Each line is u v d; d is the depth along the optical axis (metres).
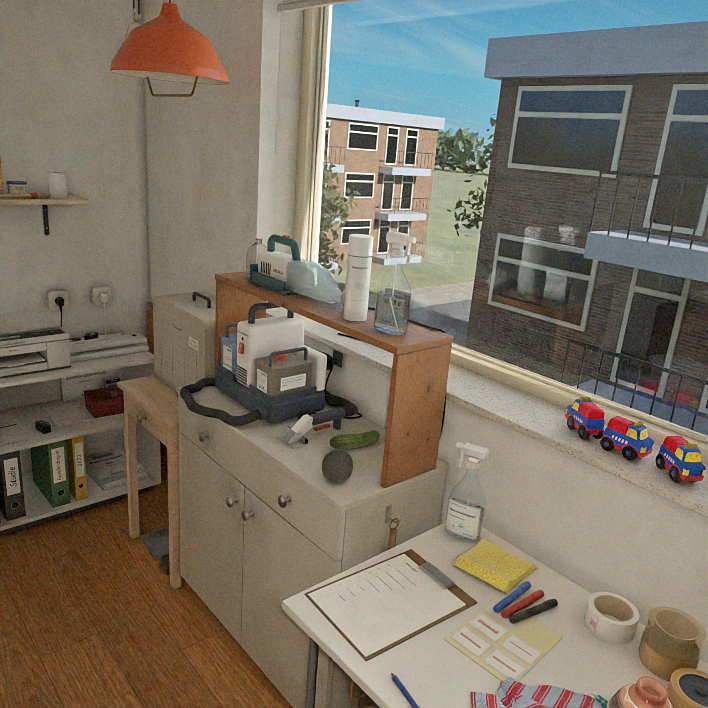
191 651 2.180
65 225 2.907
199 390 2.171
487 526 1.744
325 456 1.677
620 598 1.392
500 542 1.640
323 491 1.622
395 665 1.226
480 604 1.410
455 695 1.169
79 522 2.830
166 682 2.051
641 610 1.431
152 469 3.108
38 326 2.637
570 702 1.163
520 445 1.618
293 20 2.254
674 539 1.349
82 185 2.905
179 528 2.396
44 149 2.762
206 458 2.111
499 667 1.239
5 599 2.347
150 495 3.079
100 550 2.656
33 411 2.930
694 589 1.332
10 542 2.661
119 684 2.030
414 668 1.223
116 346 2.877
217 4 2.377
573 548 1.544
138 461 3.241
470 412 1.729
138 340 2.936
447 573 1.504
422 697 1.160
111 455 3.212
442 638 1.303
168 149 2.857
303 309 1.807
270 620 1.938
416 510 1.782
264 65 2.231
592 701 1.158
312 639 1.361
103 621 2.280
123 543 2.712
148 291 3.260
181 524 2.359
